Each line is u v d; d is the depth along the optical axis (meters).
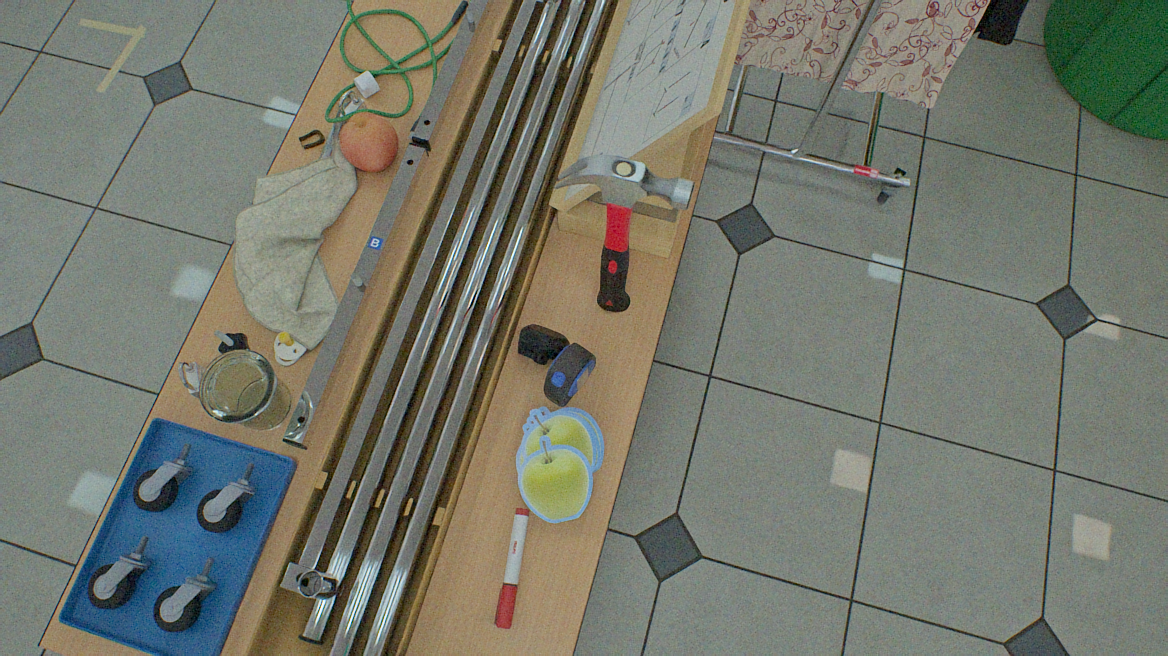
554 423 0.961
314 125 1.131
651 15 1.021
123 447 1.750
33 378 1.806
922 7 1.436
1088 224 1.956
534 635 0.891
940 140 2.043
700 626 1.623
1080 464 1.743
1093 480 1.731
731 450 1.753
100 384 1.802
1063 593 1.646
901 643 1.611
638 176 0.728
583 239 1.067
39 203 1.969
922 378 1.813
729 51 0.764
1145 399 1.796
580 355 0.944
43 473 1.729
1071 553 1.675
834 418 1.779
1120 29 1.861
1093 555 1.673
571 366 0.933
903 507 1.709
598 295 1.018
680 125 0.791
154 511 0.919
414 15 1.202
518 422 0.978
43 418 1.773
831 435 1.765
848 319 1.864
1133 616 1.629
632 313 1.029
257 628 0.860
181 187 1.986
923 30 1.485
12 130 2.047
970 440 1.762
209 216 1.956
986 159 2.022
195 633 0.887
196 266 1.908
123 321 1.857
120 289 1.886
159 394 0.991
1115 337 1.850
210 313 1.028
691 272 1.906
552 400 0.980
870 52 1.566
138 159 2.015
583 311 1.030
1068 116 2.070
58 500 1.708
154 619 0.872
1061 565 1.666
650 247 1.041
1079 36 1.986
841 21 1.520
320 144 1.120
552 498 0.926
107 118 2.060
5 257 1.916
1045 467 1.742
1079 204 1.976
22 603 1.632
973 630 1.620
